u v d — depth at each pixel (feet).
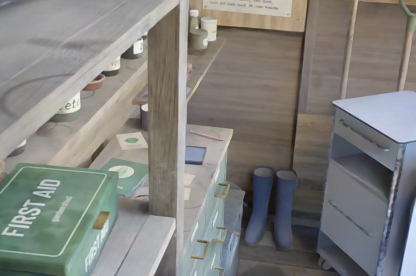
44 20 2.082
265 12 9.666
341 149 9.190
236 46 10.188
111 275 2.635
